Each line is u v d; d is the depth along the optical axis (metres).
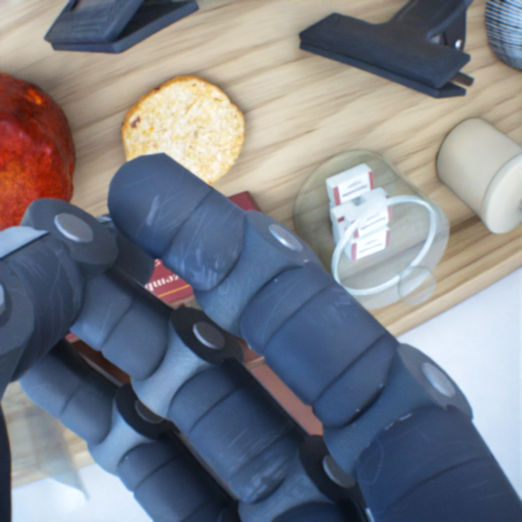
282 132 0.285
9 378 0.054
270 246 0.073
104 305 0.080
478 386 0.330
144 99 0.232
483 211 0.307
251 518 0.072
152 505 0.082
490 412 0.312
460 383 0.336
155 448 0.086
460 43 0.233
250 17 0.230
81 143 0.242
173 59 0.231
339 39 0.219
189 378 0.081
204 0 0.215
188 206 0.074
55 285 0.068
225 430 0.075
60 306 0.069
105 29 0.129
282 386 0.297
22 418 0.359
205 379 0.079
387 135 0.315
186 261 0.075
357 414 0.065
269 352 0.072
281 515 0.066
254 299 0.073
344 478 0.071
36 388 0.087
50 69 0.209
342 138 0.304
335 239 0.348
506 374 0.330
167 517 0.080
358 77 0.277
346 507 0.065
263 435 0.074
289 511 0.066
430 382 0.064
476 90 0.316
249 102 0.264
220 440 0.075
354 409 0.064
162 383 0.082
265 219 0.082
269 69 0.254
